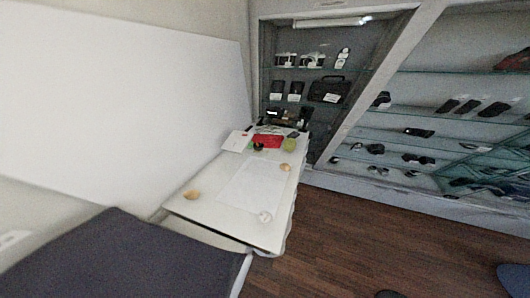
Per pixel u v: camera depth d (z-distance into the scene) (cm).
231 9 48.5
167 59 33.5
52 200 24.6
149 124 33.5
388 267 98.0
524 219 94.9
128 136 30.2
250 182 50.1
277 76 99.9
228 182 50.1
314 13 52.5
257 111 98.1
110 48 24.4
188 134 45.3
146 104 31.8
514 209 95.3
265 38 70.3
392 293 86.3
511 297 85.9
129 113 29.3
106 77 24.8
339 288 89.0
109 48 24.3
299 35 78.3
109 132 27.1
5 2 15.9
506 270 93.1
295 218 127.8
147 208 38.6
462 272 95.9
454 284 90.8
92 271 21.8
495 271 96.4
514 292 85.6
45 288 18.8
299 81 88.7
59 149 22.0
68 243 22.6
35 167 20.4
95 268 22.1
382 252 105.6
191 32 37.9
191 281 28.4
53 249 21.8
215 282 30.7
